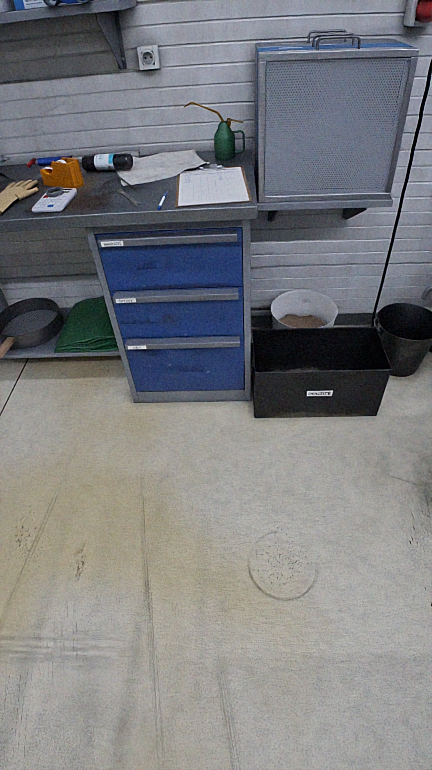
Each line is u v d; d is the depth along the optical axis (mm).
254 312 2179
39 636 1240
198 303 1515
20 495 1593
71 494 1586
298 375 1614
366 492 1524
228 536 1438
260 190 1453
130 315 1559
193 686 1132
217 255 1379
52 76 1464
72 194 1339
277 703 1093
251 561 1372
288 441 1705
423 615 1222
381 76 1204
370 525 1434
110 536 1460
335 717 1062
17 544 1453
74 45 1396
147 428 1794
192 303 1515
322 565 1349
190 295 1452
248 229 1313
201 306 1523
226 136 1475
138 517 1506
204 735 1052
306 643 1192
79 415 1867
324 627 1219
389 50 1153
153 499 1554
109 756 1028
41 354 1870
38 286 2099
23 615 1285
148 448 1720
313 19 1331
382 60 1223
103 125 1578
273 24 1345
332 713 1069
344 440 1693
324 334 1796
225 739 1043
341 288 2063
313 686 1116
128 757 1025
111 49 1309
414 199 1742
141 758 1023
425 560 1337
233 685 1129
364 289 2062
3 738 1060
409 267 1968
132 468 1655
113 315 1561
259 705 1093
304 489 1548
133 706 1105
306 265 1988
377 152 1356
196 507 1522
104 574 1367
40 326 2017
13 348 1910
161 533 1458
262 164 1391
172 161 1550
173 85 1480
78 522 1503
